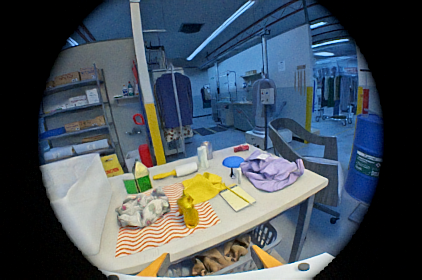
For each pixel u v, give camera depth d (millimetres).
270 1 2956
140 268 328
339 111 4635
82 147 2259
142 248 369
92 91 2147
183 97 2101
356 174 1413
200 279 63
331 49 5743
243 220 438
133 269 322
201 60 7947
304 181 578
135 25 1554
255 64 4103
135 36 1585
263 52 3316
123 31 3637
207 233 407
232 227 418
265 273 62
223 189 573
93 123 2465
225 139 4062
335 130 3764
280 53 3247
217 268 741
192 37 4928
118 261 329
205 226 430
